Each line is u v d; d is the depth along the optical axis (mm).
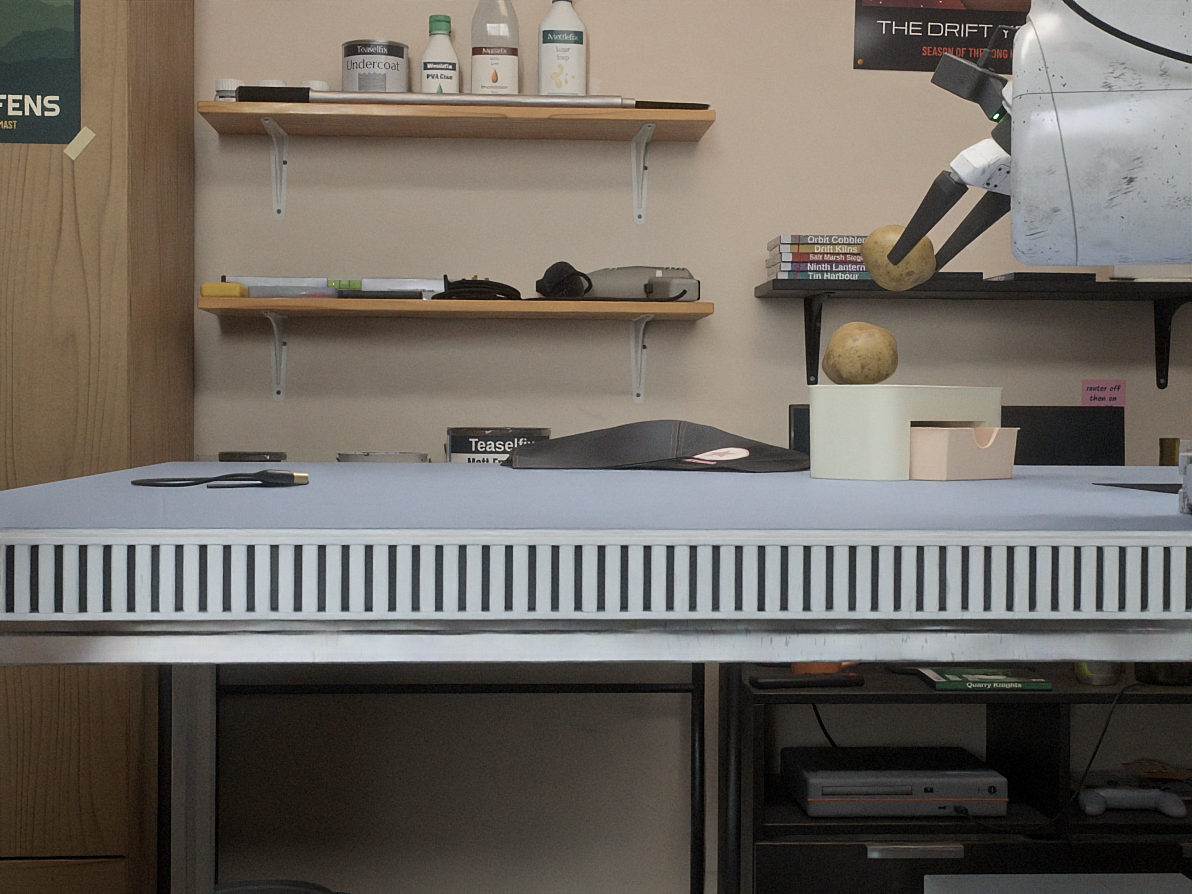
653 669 3106
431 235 3071
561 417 3089
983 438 1884
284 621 1032
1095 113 1122
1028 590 1011
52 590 974
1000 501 1377
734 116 3097
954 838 3068
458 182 3072
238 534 1002
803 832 2703
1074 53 1138
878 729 3130
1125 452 3147
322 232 3060
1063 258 1184
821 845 2667
